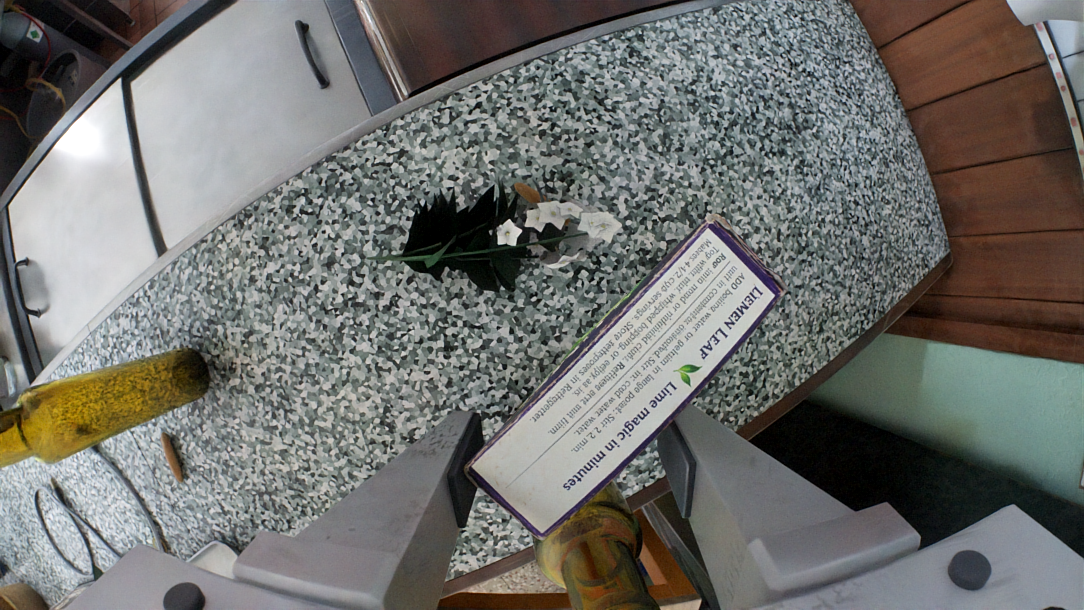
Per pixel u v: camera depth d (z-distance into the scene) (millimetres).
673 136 346
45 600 243
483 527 338
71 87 772
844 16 372
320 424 316
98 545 273
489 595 449
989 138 290
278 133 513
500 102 325
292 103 514
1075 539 189
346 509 69
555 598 454
